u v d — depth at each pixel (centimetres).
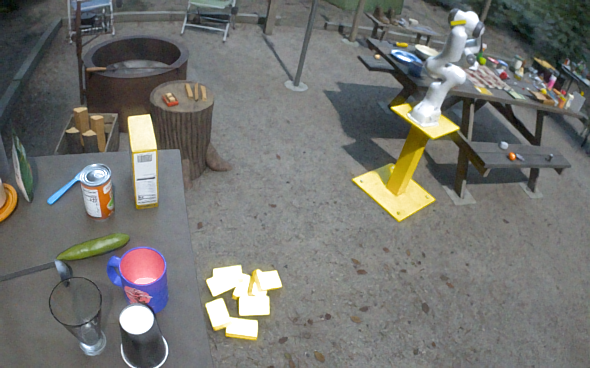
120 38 284.2
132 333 57.9
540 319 213.4
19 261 71.9
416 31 466.1
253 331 175.0
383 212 258.1
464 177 284.4
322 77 394.1
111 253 80.6
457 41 194.3
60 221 83.0
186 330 71.9
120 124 261.1
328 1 627.2
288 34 474.5
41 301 67.1
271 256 213.7
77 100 285.3
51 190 89.2
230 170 258.8
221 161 254.0
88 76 244.7
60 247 77.9
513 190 317.5
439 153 332.1
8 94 257.1
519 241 266.9
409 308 205.0
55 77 307.3
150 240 85.8
